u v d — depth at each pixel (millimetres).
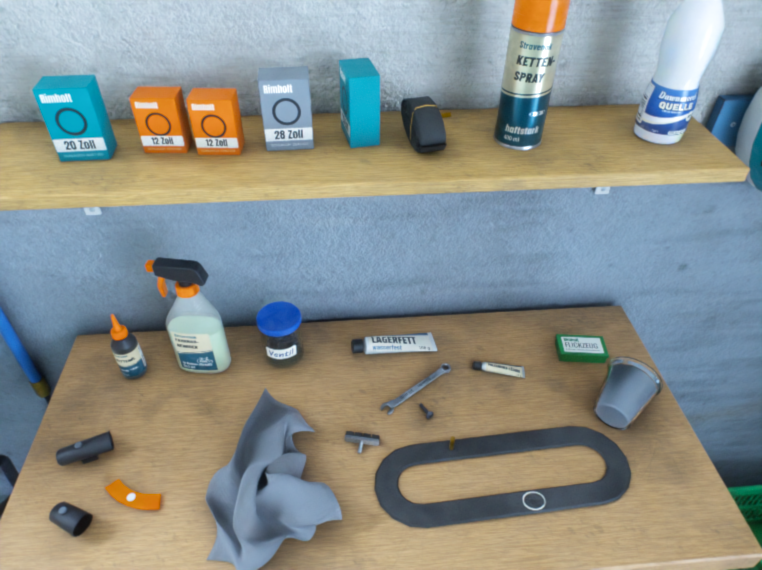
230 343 1076
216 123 727
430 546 798
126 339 962
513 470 886
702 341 1286
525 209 1005
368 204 968
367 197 959
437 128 736
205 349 977
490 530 815
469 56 820
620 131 817
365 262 1050
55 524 791
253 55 794
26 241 962
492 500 844
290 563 779
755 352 1328
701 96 889
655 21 807
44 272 1007
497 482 871
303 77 710
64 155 734
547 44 683
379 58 812
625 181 740
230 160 746
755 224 1071
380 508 838
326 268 1052
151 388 996
